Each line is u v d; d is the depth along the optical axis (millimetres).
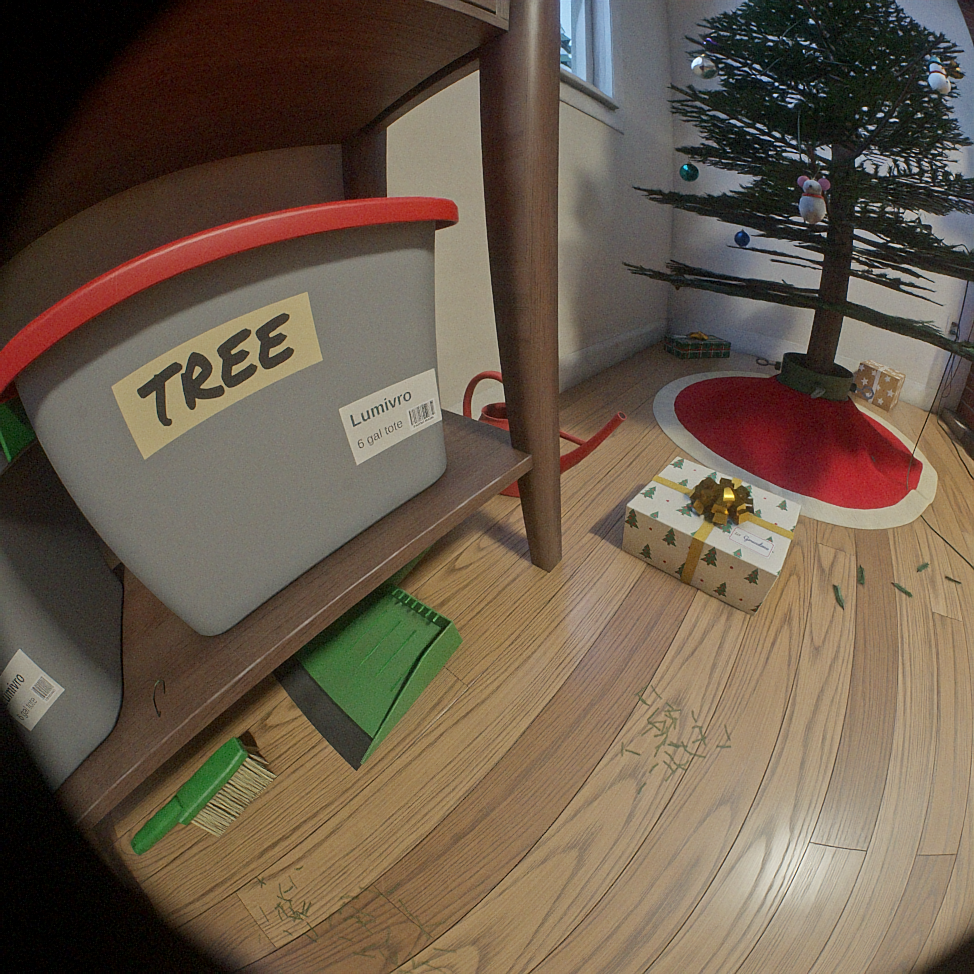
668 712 309
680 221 1339
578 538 542
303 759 218
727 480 481
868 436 709
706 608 423
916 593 378
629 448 768
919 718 218
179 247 71
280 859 100
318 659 330
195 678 120
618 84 699
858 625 360
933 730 194
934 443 802
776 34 289
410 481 297
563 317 946
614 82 684
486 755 269
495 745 280
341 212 142
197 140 95
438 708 309
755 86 423
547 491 408
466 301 655
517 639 393
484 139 208
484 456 372
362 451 242
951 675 243
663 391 1048
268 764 194
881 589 402
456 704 316
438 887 137
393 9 71
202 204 186
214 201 199
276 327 151
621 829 204
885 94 164
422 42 124
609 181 886
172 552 118
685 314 1571
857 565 451
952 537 459
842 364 1236
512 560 504
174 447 113
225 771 134
